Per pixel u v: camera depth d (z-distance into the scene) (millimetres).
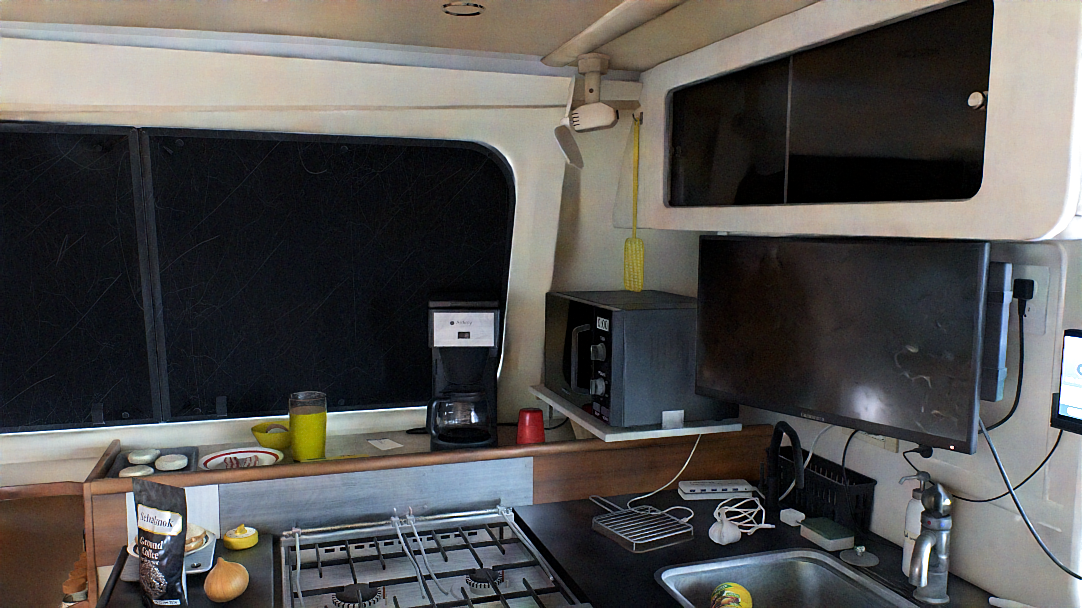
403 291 1964
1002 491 1405
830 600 1544
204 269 1801
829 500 1850
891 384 1349
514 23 1573
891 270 1338
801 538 1674
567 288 2186
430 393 2100
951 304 1266
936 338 1287
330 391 2011
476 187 1921
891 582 1473
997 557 1423
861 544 1646
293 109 1685
